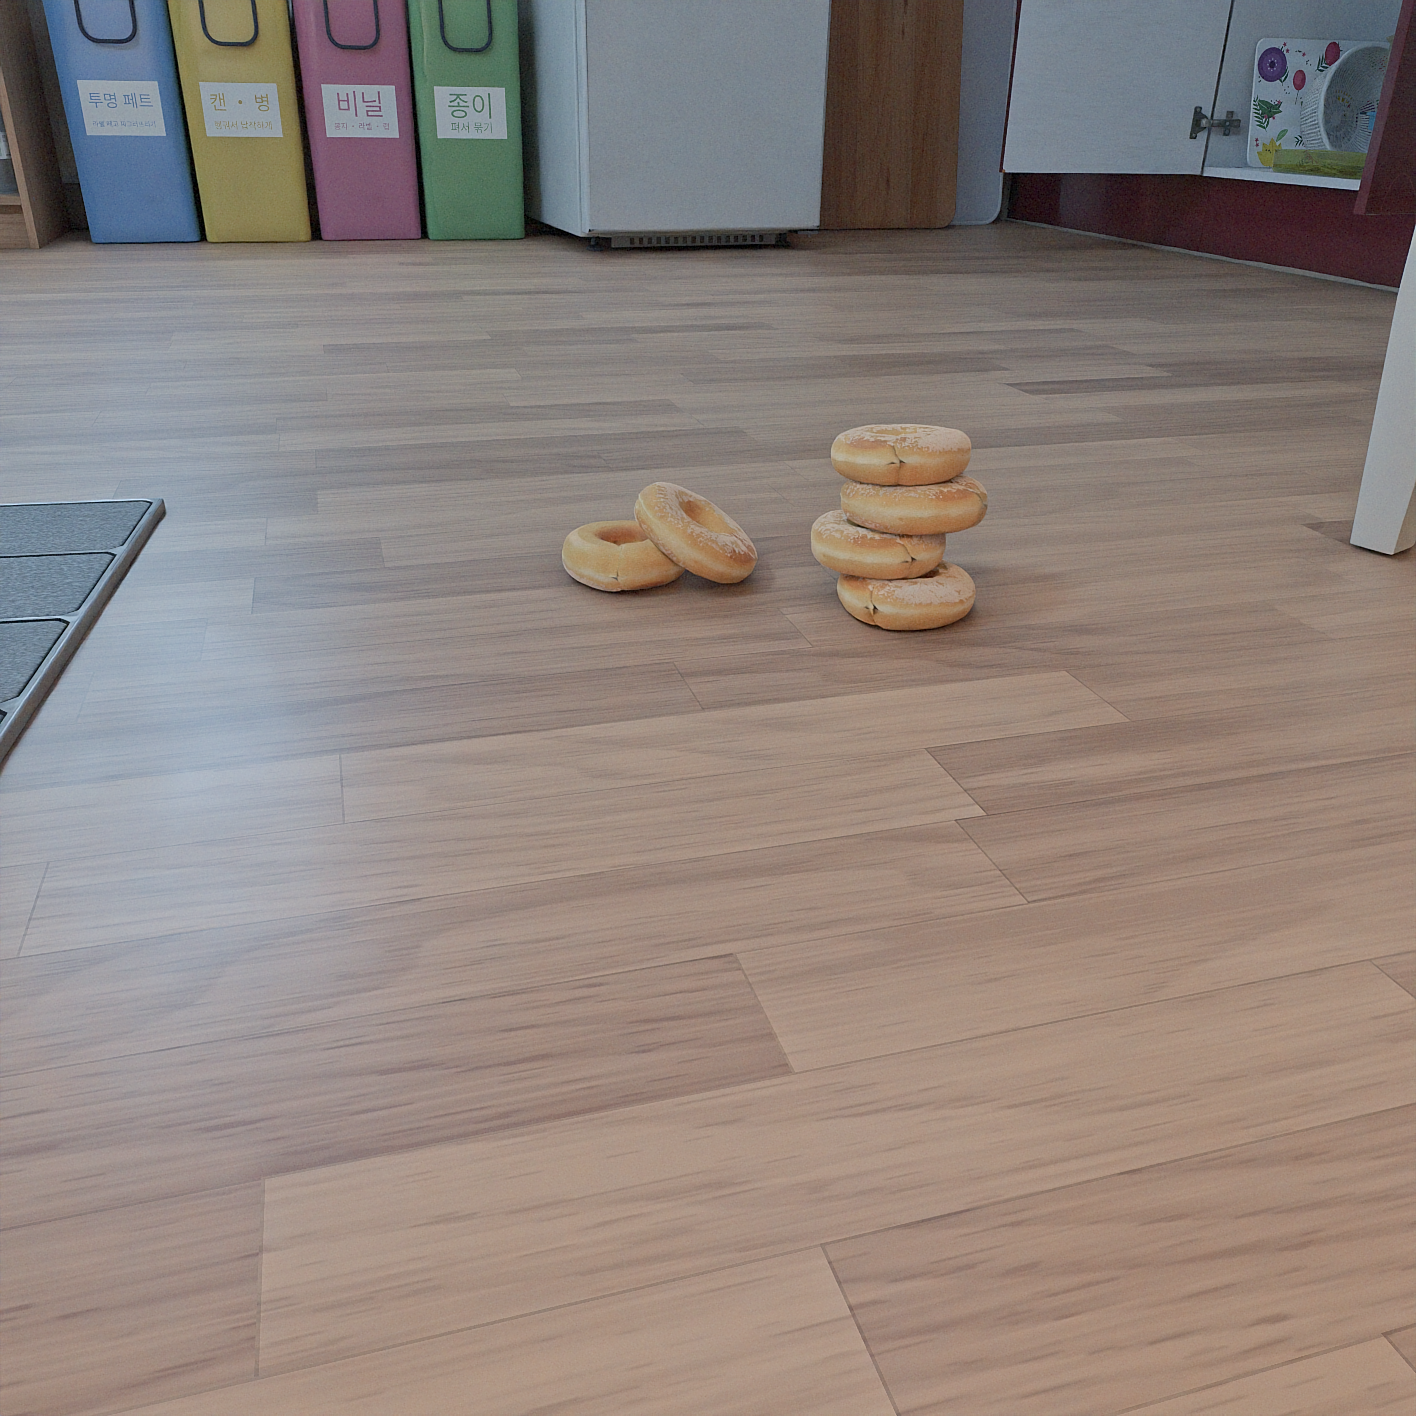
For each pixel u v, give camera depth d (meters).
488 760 0.612
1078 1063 0.425
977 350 1.646
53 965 0.464
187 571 0.845
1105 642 0.759
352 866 0.526
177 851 0.535
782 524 0.959
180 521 0.942
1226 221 2.644
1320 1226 0.365
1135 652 0.746
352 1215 0.363
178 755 0.612
